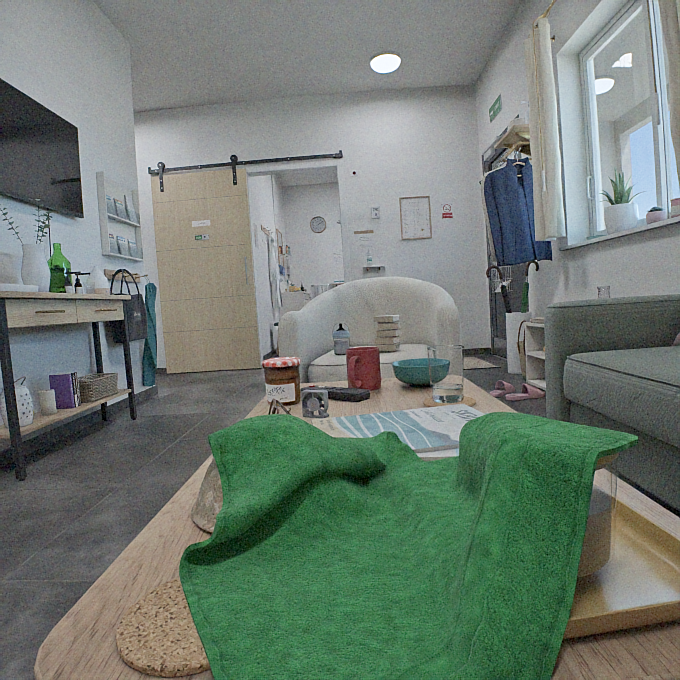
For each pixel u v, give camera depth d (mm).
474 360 4357
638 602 271
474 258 4748
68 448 2209
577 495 262
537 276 3445
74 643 272
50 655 261
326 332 2060
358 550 363
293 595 307
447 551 318
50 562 1138
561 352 1373
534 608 239
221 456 427
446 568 305
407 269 4775
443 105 4635
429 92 4628
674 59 1546
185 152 4742
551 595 243
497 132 4066
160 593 314
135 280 3401
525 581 249
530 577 250
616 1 2262
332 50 3830
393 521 406
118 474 1799
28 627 880
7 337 1735
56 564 1128
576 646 245
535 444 290
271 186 6968
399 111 4652
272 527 386
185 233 4746
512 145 3226
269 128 4700
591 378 1173
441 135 4660
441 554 320
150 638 268
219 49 3681
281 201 8014
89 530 1317
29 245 2029
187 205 4723
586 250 2690
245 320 4799
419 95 4634
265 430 442
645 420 948
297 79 4306
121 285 3134
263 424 454
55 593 1000
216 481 429
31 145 2199
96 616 298
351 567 339
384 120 4663
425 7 3293
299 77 4269
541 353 2754
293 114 4683
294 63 4005
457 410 766
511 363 3511
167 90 4305
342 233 4751
